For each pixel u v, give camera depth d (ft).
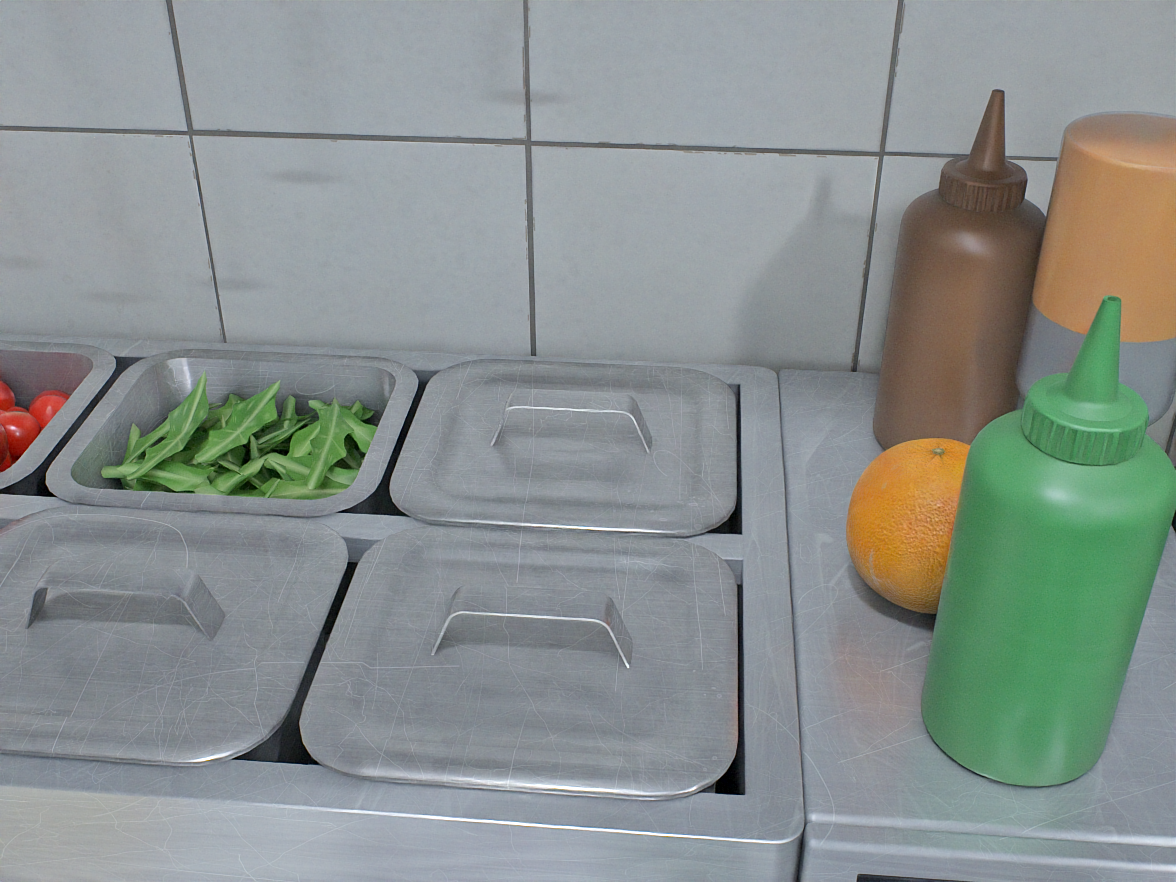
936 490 1.790
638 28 2.330
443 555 2.029
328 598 1.930
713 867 1.605
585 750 1.687
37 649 1.851
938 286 2.063
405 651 1.847
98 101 2.500
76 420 2.468
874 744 1.703
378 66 2.411
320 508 2.133
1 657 1.837
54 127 2.541
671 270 2.578
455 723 1.728
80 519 2.097
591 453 2.274
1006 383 2.151
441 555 2.029
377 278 2.649
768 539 2.075
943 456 1.842
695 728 1.706
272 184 2.559
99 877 1.731
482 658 1.834
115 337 2.784
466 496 2.166
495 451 2.280
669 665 1.822
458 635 1.875
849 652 1.852
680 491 2.177
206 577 1.988
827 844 1.569
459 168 2.506
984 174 2.023
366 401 2.566
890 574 1.828
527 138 2.463
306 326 2.725
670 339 2.661
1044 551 1.447
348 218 2.584
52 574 1.856
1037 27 2.264
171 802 1.635
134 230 2.642
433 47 2.383
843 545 2.062
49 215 2.642
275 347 2.612
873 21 2.285
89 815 1.664
